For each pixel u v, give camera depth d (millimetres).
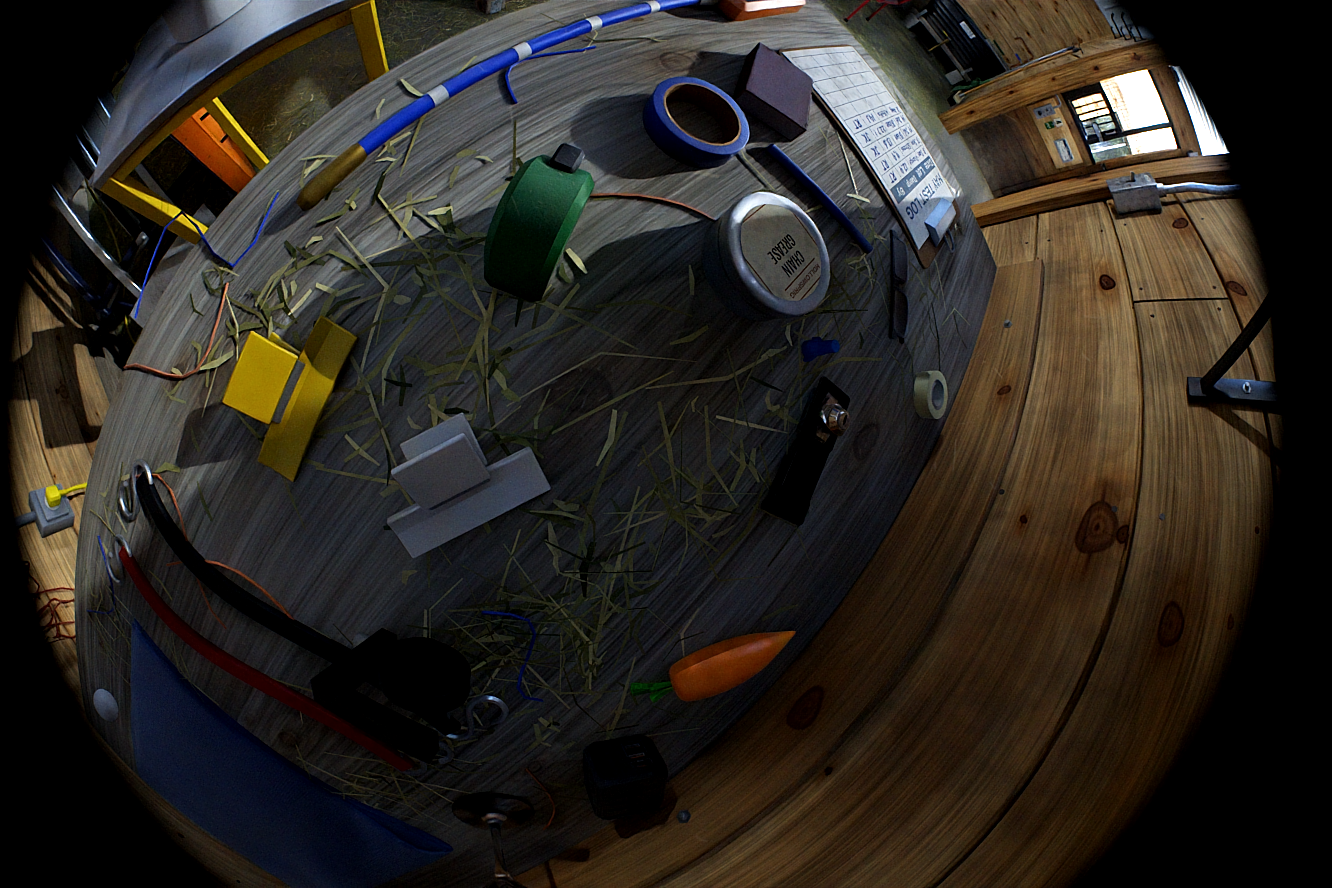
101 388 319
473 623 221
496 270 183
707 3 234
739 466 283
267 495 168
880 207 338
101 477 86
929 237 371
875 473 344
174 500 130
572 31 196
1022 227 494
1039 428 288
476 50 188
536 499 233
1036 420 296
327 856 132
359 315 187
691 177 257
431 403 207
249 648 153
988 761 129
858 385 326
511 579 230
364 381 191
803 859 155
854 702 245
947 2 1357
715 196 265
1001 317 407
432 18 765
